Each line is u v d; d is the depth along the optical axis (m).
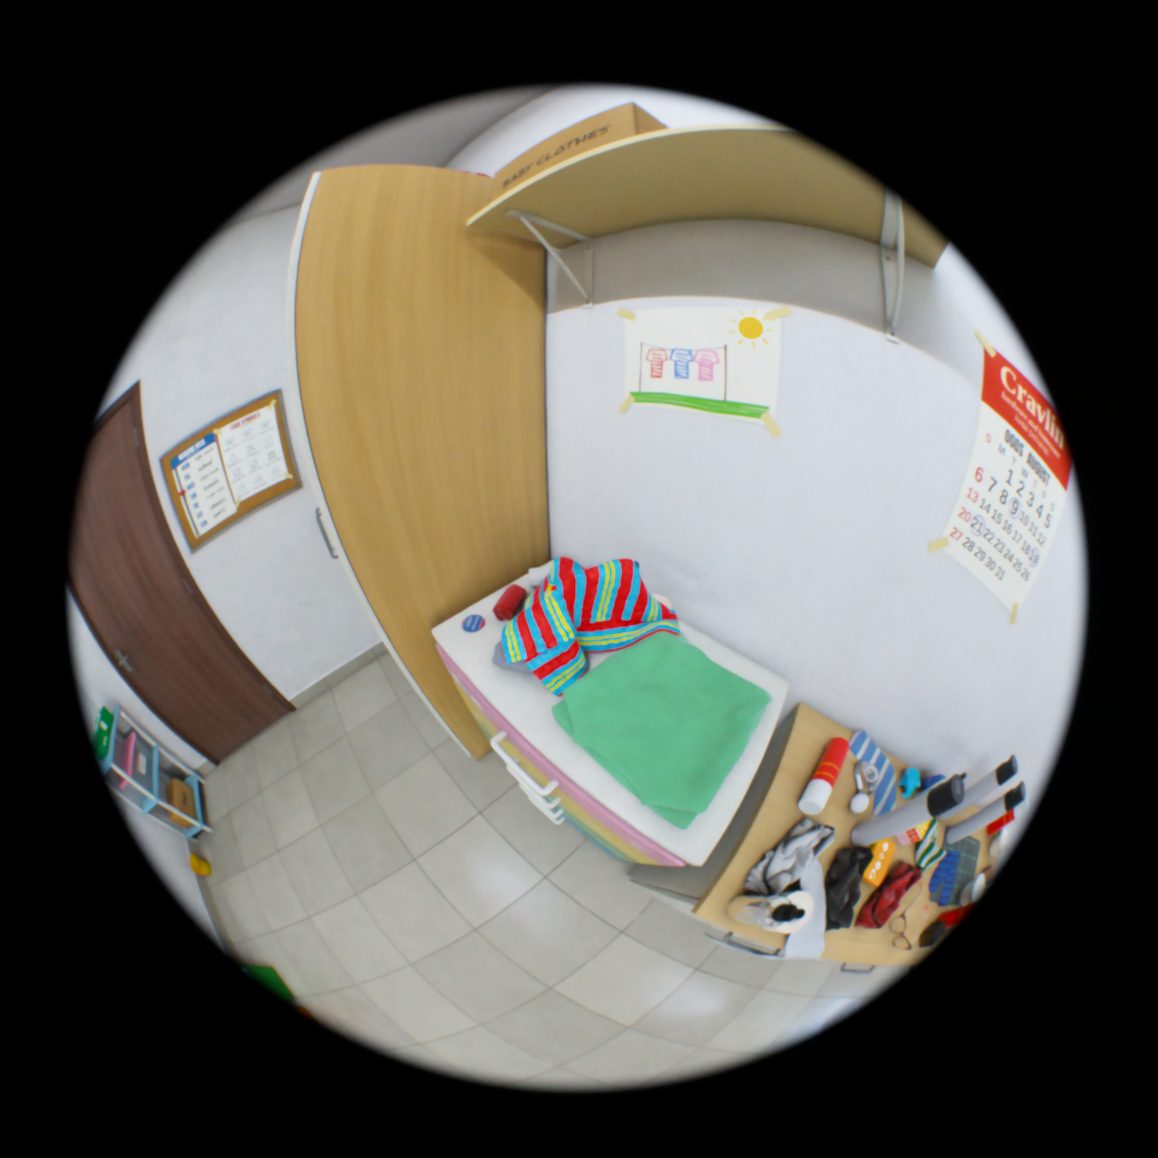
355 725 1.217
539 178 0.110
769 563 0.482
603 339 0.467
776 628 0.524
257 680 0.947
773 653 0.551
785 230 0.118
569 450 0.691
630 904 0.666
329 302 0.193
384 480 0.460
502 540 0.766
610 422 0.573
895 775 0.303
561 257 0.378
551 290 0.453
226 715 0.756
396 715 1.313
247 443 0.590
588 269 0.370
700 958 0.399
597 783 0.394
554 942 0.526
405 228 0.170
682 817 0.322
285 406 0.666
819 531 0.385
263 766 0.822
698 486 0.516
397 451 0.452
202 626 0.612
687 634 0.649
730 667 0.569
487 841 0.877
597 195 0.157
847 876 0.163
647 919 0.602
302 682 1.211
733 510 0.489
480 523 0.687
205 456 0.427
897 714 0.341
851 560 0.358
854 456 0.286
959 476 0.147
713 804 0.350
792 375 0.293
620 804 0.365
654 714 0.476
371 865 0.659
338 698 1.327
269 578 0.915
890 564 0.302
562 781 0.440
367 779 0.997
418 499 0.535
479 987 0.289
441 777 1.087
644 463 0.572
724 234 0.187
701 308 0.315
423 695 0.772
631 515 0.663
